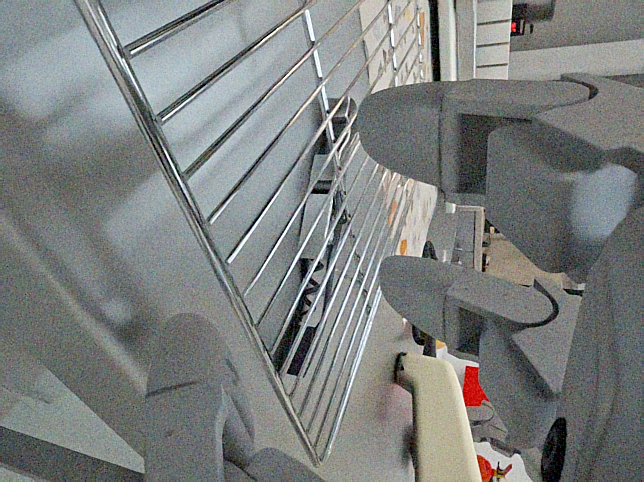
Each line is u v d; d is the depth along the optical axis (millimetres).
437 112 96
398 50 313
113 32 71
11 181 73
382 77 278
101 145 89
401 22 316
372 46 254
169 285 110
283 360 168
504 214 84
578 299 520
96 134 87
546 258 75
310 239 176
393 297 145
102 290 91
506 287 123
